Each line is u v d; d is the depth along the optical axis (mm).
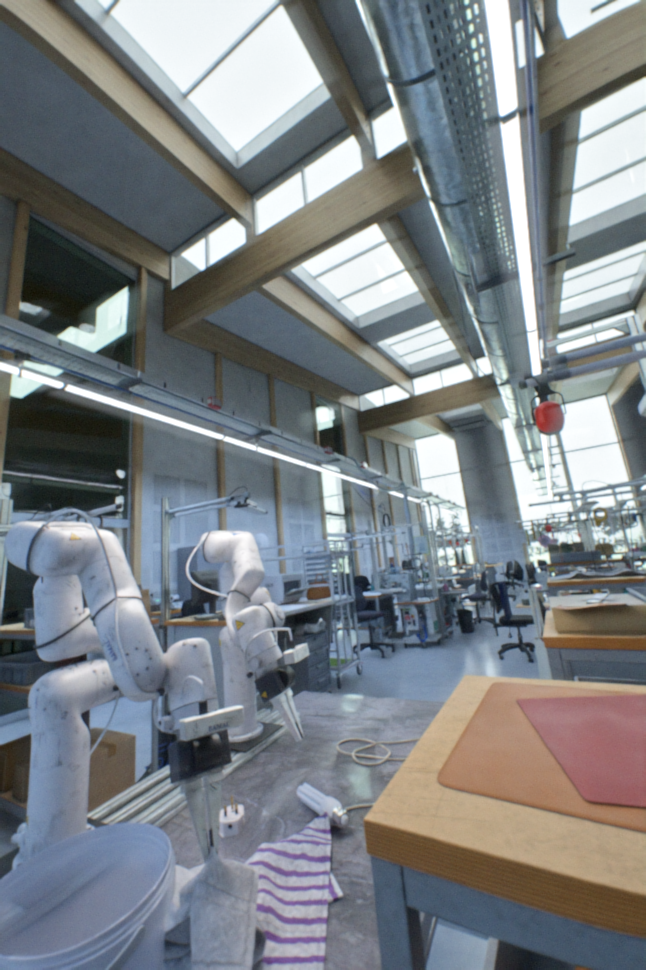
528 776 395
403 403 12820
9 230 4828
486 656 4969
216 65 4519
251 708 1140
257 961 490
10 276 4697
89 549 702
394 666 4893
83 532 714
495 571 12076
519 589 12883
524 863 289
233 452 7705
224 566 1265
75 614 786
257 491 8122
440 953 1306
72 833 687
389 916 331
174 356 6826
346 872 643
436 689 3900
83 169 5253
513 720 527
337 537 10825
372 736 1136
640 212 6334
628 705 540
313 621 4326
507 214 2295
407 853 329
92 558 702
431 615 5772
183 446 6628
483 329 4454
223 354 7867
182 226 6472
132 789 901
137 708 4090
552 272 7026
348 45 4331
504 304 3143
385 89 4843
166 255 6949
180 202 6004
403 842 332
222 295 6027
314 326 7309
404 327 9156
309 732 1202
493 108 1737
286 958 506
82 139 4874
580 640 968
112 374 3530
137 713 3934
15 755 2401
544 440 6862
